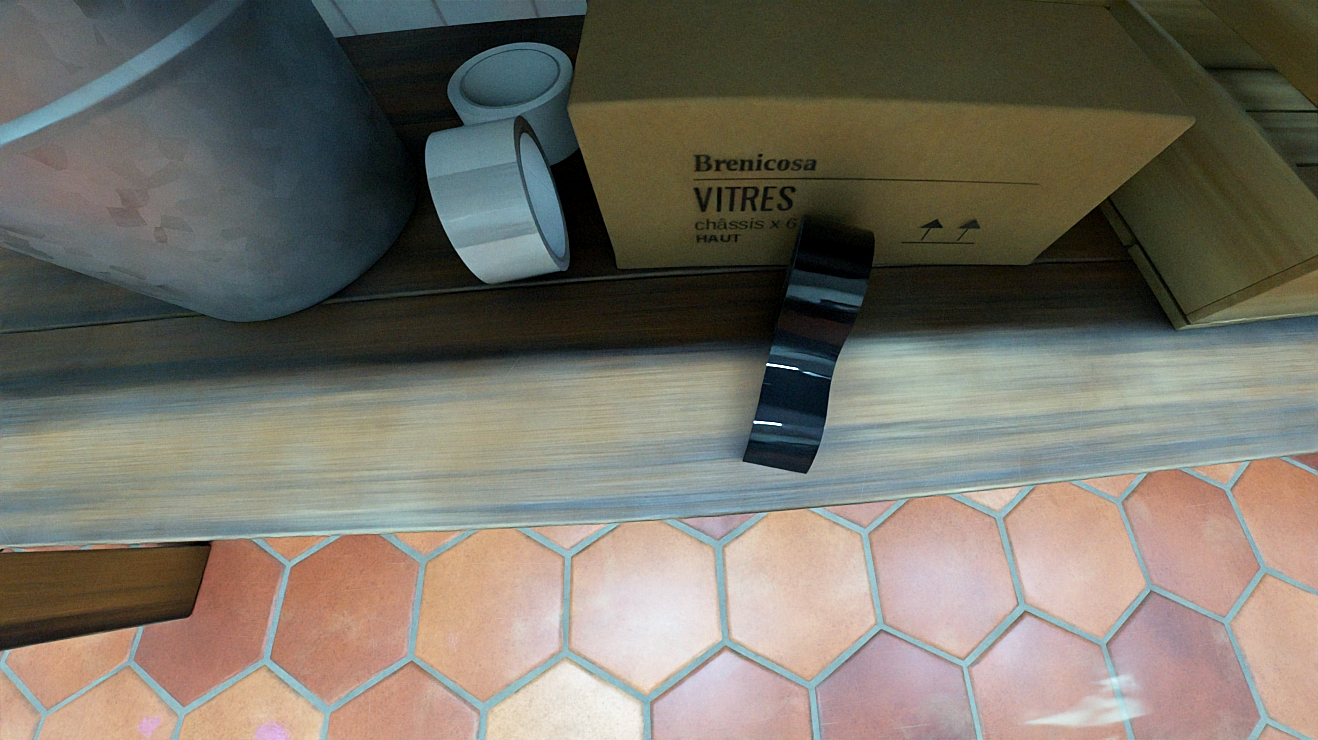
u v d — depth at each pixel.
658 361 0.248
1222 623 0.363
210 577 0.374
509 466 0.224
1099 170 0.196
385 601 0.370
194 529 0.208
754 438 0.213
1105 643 0.359
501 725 0.335
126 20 0.129
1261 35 0.195
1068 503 0.408
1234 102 0.214
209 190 0.177
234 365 0.247
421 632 0.361
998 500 0.409
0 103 0.118
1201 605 0.369
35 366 0.246
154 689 0.338
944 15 0.192
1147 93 0.172
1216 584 0.376
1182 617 0.365
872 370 0.247
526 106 0.267
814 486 0.221
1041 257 0.282
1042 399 0.240
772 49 0.177
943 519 0.403
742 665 0.355
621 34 0.181
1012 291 0.270
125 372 0.244
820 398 0.215
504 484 0.220
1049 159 0.190
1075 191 0.210
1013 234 0.246
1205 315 0.241
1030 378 0.246
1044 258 0.282
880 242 0.253
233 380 0.243
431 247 0.282
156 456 0.223
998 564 0.386
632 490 0.220
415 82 0.357
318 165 0.213
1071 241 0.288
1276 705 0.335
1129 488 0.415
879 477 0.223
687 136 0.178
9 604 0.252
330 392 0.240
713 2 0.193
